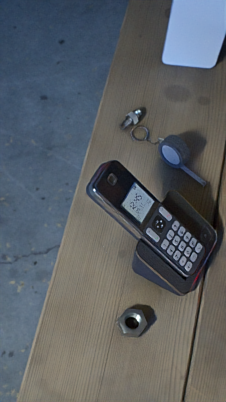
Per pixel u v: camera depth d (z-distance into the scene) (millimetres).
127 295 566
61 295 565
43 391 529
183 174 620
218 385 532
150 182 615
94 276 573
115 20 1818
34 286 1470
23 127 1658
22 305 1450
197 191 612
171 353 544
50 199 1568
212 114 650
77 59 1756
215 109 653
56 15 1824
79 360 540
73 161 1615
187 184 615
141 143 635
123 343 547
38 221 1542
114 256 582
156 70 674
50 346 545
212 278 573
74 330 552
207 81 668
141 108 653
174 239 525
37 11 1830
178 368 538
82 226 595
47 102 1693
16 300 1455
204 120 647
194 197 609
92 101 1696
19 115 1674
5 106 1686
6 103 1690
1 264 1492
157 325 554
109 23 1813
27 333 1422
